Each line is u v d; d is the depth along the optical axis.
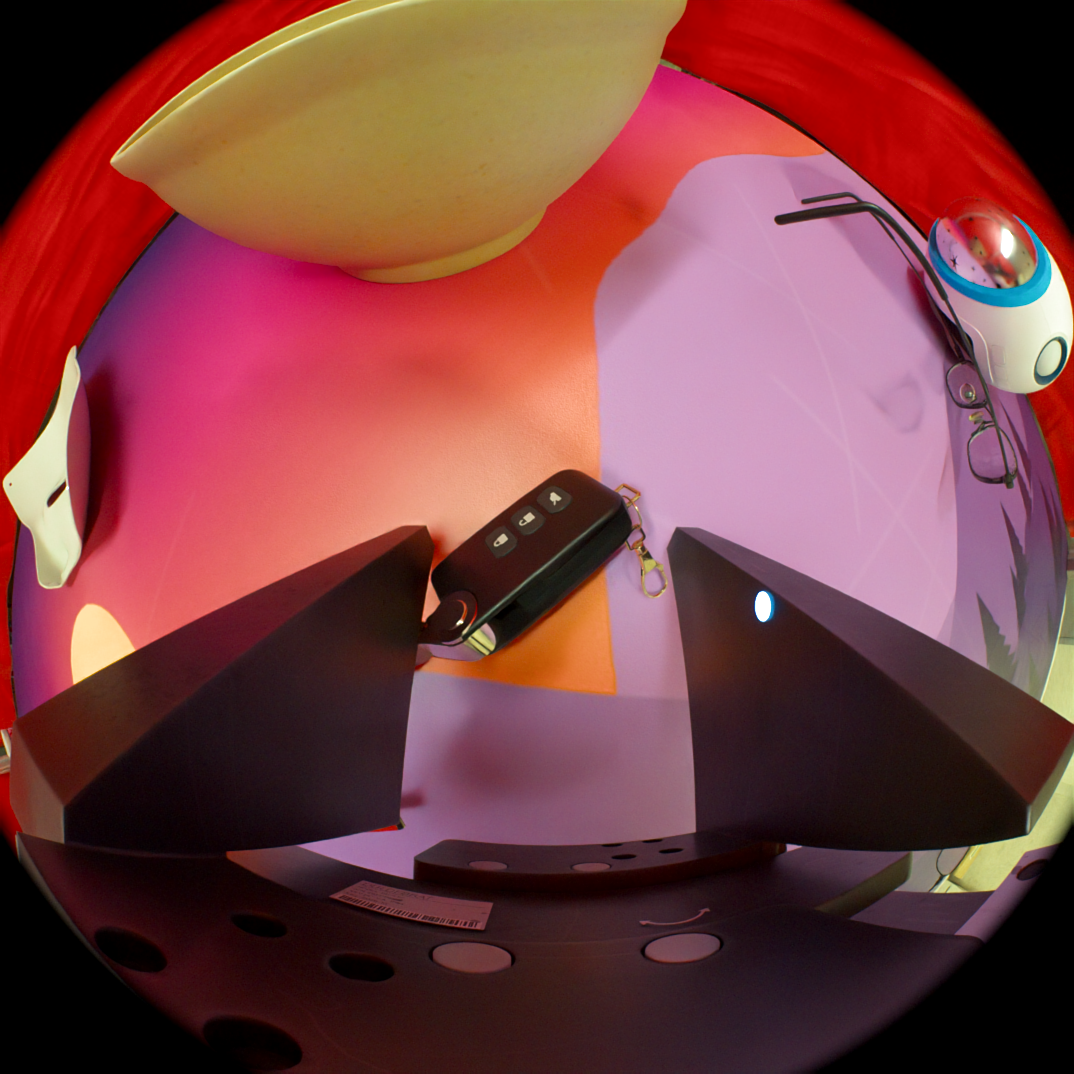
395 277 0.110
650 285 0.117
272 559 0.109
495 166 0.053
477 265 0.115
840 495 0.111
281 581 0.052
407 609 0.082
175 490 0.111
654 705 0.106
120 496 0.111
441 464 0.112
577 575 0.089
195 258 0.123
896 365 0.117
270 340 0.116
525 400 0.113
